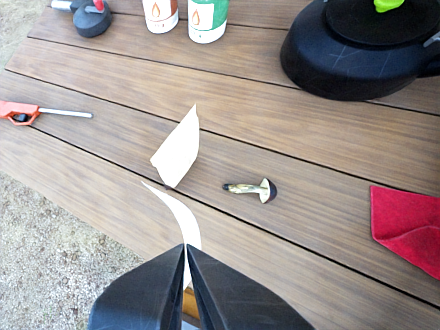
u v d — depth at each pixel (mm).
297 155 349
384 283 277
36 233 1354
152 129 442
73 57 587
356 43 305
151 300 67
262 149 368
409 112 324
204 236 348
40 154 506
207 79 444
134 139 447
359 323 266
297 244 314
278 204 334
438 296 255
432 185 289
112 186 425
